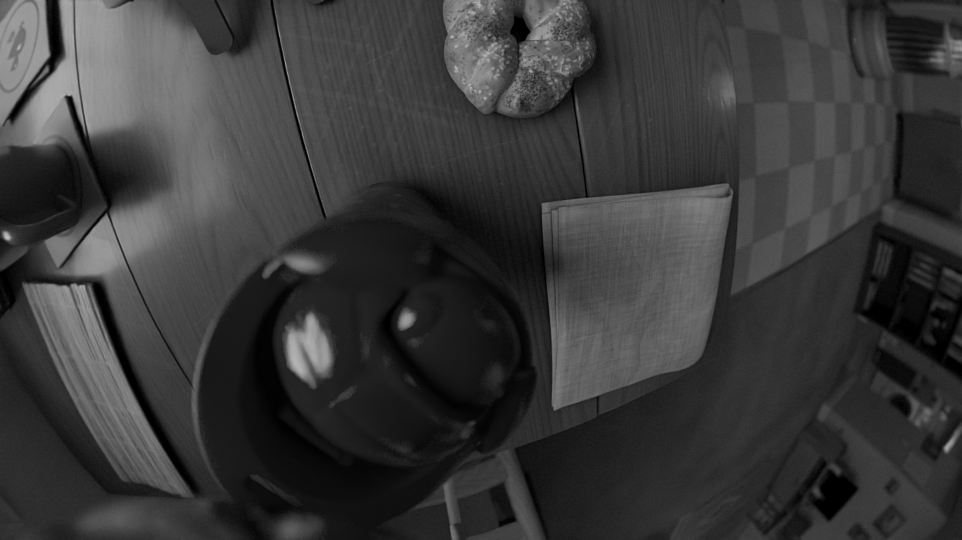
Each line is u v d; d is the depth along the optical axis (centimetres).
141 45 12.6
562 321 24.2
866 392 222.5
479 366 7.5
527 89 16.6
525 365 9.4
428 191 19.9
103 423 19.3
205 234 17.8
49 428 20.9
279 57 15.5
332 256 6.6
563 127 20.1
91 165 13.8
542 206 21.5
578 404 28.5
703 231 23.4
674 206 23.0
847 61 106.3
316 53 15.9
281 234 18.9
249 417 7.1
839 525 187.1
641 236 23.2
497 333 7.6
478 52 15.4
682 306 26.0
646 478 175.5
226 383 6.6
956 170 83.3
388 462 8.0
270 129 16.8
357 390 6.8
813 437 237.4
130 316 18.0
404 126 18.4
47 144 11.0
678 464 180.1
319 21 15.3
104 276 16.6
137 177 15.4
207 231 17.8
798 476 243.0
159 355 19.5
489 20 14.7
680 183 23.0
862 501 164.1
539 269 23.0
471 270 8.3
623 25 18.3
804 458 237.8
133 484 23.2
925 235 119.4
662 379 30.1
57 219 9.9
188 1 10.9
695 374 147.1
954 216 101.9
